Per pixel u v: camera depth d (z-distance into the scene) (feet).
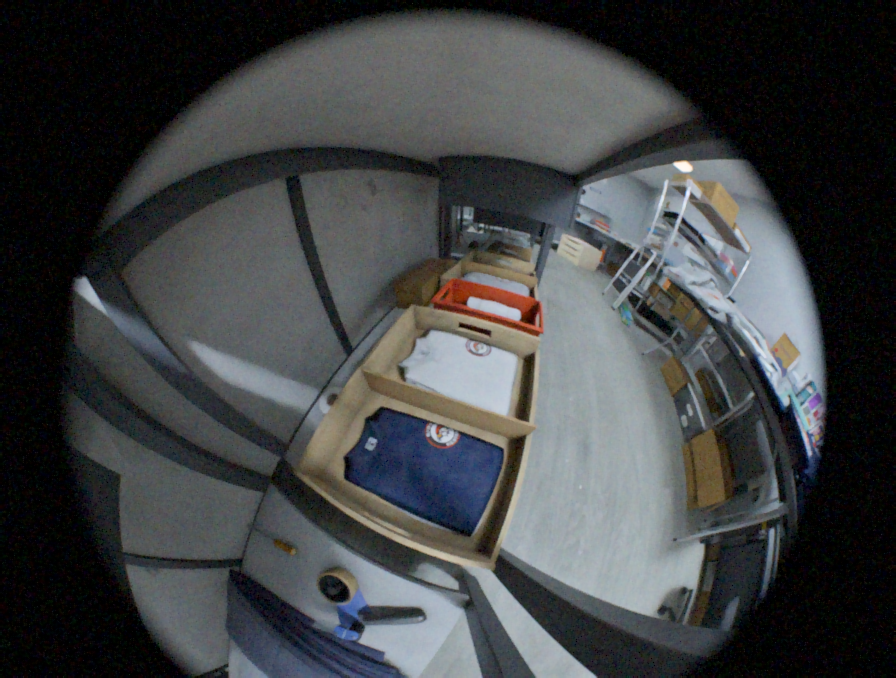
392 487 1.166
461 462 1.282
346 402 1.363
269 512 0.974
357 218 1.390
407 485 1.182
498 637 0.312
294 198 0.627
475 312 1.823
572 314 3.843
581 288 5.110
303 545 0.885
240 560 0.627
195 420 0.529
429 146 0.749
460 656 0.543
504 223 2.977
